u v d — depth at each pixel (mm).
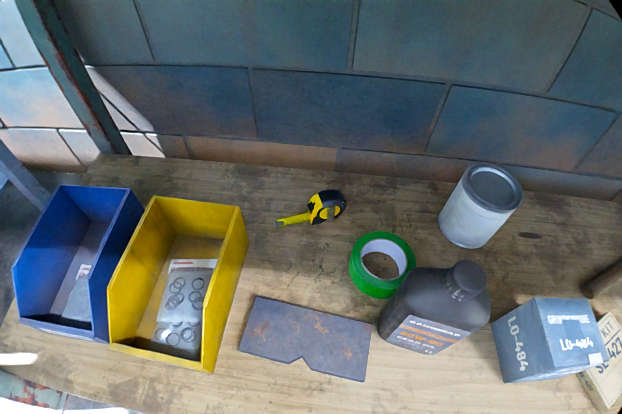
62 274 560
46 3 480
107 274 485
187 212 552
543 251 607
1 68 663
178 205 538
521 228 639
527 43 512
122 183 706
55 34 521
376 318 535
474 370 483
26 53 630
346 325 508
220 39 586
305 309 523
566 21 464
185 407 454
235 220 501
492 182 547
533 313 416
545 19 472
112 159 750
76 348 497
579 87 559
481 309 349
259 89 669
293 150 808
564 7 446
